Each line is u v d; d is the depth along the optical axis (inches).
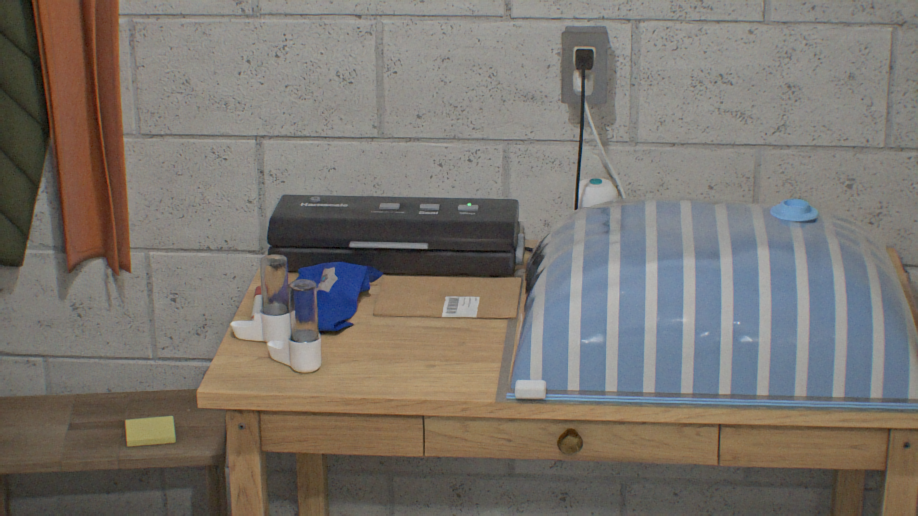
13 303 124.90
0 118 118.43
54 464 113.71
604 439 99.39
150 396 122.11
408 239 112.53
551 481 125.90
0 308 125.13
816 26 113.12
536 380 97.50
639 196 118.00
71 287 124.05
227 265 122.43
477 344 104.19
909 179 115.83
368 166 119.01
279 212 114.82
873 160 115.61
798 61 113.82
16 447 115.43
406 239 112.55
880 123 114.73
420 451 100.78
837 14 112.56
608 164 113.89
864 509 124.43
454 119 117.34
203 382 100.00
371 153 118.68
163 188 120.91
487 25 114.94
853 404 96.05
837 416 95.91
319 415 100.57
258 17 116.30
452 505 127.25
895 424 95.76
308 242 113.20
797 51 113.60
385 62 116.42
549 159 117.68
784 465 99.04
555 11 114.15
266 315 103.69
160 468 128.65
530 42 115.07
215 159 119.83
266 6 115.78
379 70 116.81
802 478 124.05
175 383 125.89
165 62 117.72
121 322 124.63
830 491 124.26
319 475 123.58
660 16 113.63
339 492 127.73
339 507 128.16
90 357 126.06
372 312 108.61
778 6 112.74
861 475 119.84
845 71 113.76
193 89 118.20
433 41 115.64
